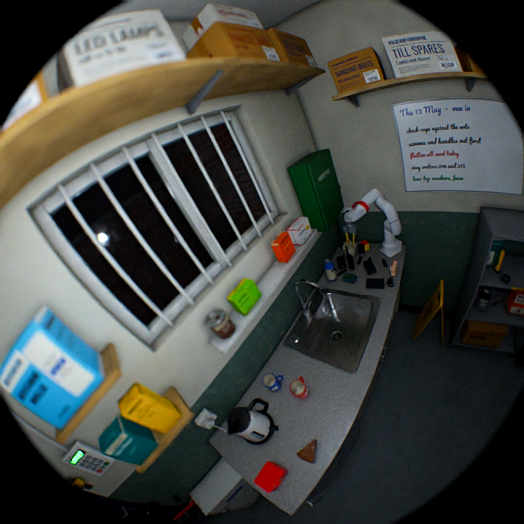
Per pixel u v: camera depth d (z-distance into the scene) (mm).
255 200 2146
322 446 643
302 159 1160
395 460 849
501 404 582
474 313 982
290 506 456
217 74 464
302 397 835
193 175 2514
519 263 667
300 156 1192
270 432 769
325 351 1190
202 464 807
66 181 415
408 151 956
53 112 186
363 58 600
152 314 3264
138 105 412
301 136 1186
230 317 875
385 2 350
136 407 451
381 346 893
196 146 2084
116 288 2779
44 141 234
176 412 551
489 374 850
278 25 785
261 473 578
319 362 989
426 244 1257
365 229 1552
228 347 754
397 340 1618
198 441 789
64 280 417
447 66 373
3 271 265
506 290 881
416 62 464
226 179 2188
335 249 1698
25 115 138
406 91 724
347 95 780
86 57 183
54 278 393
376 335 955
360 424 1212
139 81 303
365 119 996
